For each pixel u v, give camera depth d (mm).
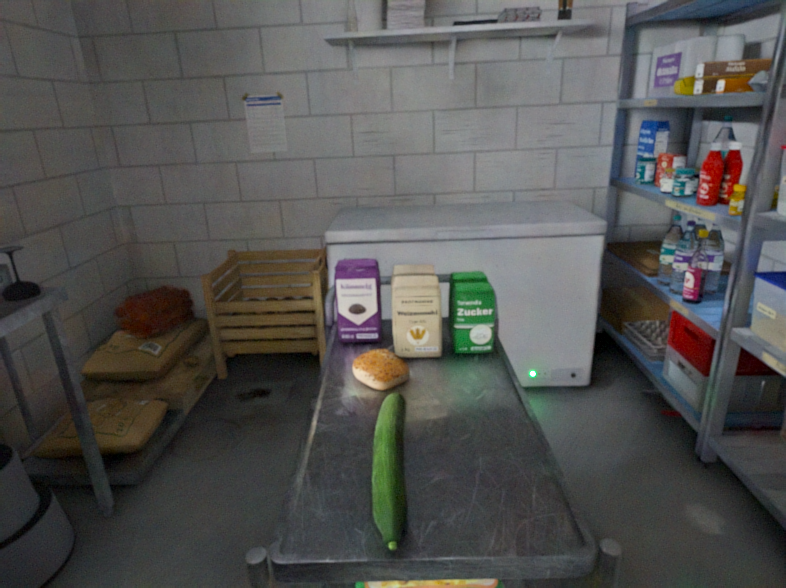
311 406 914
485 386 968
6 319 1363
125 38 2672
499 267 2299
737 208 1738
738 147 1860
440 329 1067
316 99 2739
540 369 2464
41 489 1715
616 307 2771
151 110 2792
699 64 1921
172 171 2902
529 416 855
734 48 2114
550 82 2665
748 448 1812
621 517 1745
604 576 596
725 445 1833
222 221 2990
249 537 1735
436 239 2286
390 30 2340
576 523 634
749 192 1633
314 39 2638
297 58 2673
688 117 2697
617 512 1767
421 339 1071
